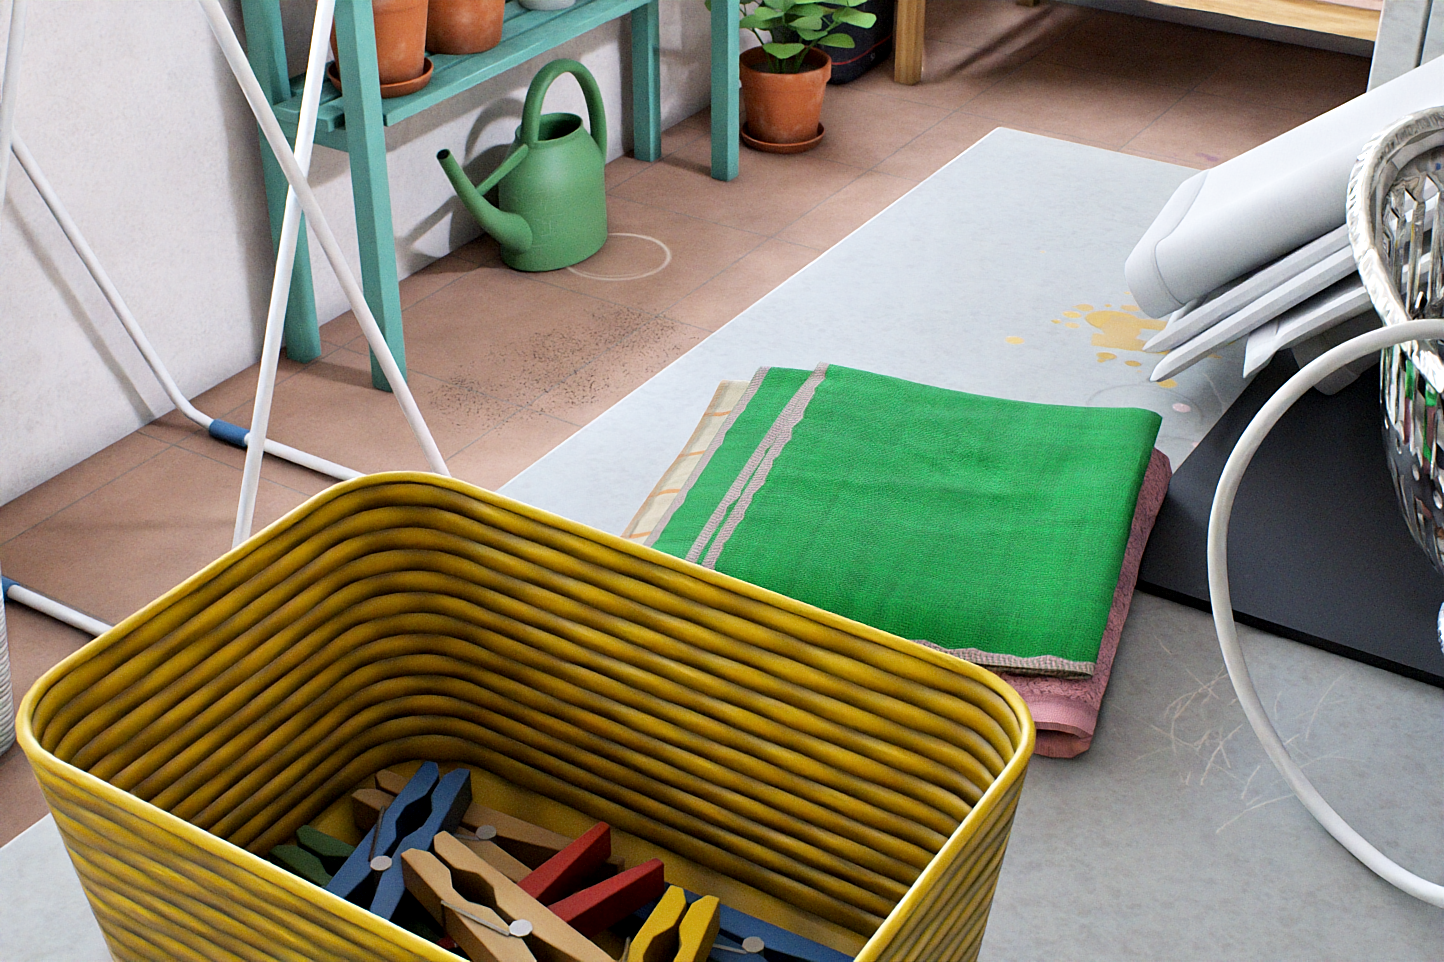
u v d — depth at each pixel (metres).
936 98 3.405
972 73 3.509
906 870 0.459
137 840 0.397
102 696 0.440
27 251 2.219
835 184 3.089
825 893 0.475
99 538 2.233
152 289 2.396
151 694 0.452
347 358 2.599
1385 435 0.539
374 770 0.523
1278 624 0.583
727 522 0.597
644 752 0.491
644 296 2.755
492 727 0.518
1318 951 0.476
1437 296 0.577
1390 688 0.564
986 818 0.391
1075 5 3.825
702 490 0.628
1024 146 0.907
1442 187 0.562
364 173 2.368
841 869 0.470
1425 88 0.697
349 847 0.486
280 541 0.478
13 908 0.488
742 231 2.940
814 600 0.565
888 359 0.732
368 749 0.521
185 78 2.347
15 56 2.048
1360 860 0.501
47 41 2.162
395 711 0.521
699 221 2.970
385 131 2.680
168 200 2.378
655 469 0.665
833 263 0.801
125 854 0.403
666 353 2.612
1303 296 0.661
